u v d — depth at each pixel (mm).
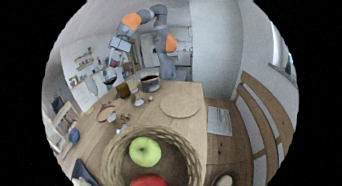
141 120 279
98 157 135
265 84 242
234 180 152
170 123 262
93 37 1127
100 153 150
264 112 248
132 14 211
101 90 1827
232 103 708
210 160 332
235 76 659
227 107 672
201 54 658
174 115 277
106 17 633
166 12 370
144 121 274
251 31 200
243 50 439
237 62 559
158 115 295
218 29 429
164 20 439
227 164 274
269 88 203
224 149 364
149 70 3931
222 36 462
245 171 169
